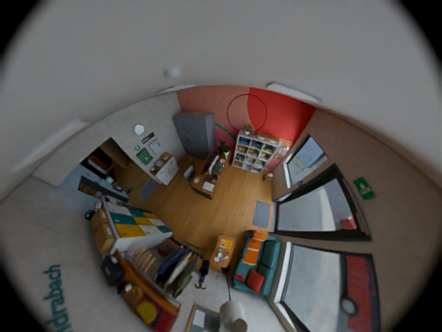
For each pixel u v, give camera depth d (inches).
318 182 37.26
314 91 10.50
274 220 75.45
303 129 59.41
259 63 8.56
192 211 87.97
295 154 76.41
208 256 52.95
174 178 119.82
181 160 146.74
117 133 39.48
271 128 79.15
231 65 11.59
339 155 20.26
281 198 76.69
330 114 24.84
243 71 15.19
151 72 8.26
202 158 141.95
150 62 5.04
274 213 81.58
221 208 91.66
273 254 34.48
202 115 85.07
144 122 62.47
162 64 7.03
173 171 115.51
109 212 22.24
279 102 55.25
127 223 28.39
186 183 114.75
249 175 124.13
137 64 4.08
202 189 80.26
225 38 3.37
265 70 11.10
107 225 15.46
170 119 95.40
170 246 44.64
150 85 16.74
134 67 4.31
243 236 67.57
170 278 14.05
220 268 43.78
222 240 56.03
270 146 95.47
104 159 104.76
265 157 101.89
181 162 143.29
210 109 91.72
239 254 53.81
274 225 71.20
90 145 19.95
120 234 17.32
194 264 27.80
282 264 25.65
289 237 37.42
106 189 49.65
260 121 79.44
